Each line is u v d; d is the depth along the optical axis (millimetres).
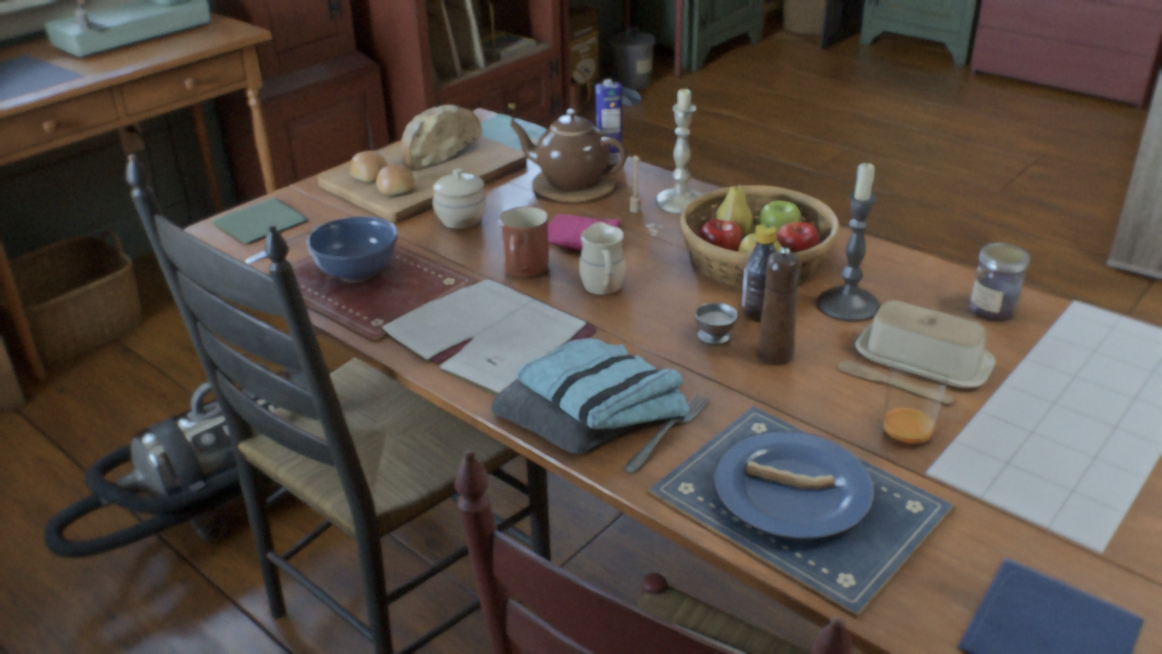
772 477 1289
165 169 3405
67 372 2868
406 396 1989
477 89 3726
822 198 3691
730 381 1495
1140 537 1216
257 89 3029
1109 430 1382
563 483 2440
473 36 3712
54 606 2150
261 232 1909
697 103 4507
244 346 1540
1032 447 1356
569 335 1592
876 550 1201
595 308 1671
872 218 3552
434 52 3710
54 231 3191
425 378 1519
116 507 2402
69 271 3148
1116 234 3165
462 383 1507
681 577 2182
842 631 778
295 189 2079
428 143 2090
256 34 2928
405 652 1872
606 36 4894
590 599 907
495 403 1428
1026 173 3832
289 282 1383
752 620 2080
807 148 4068
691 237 1719
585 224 1912
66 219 3207
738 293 1701
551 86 4026
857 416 1420
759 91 4615
